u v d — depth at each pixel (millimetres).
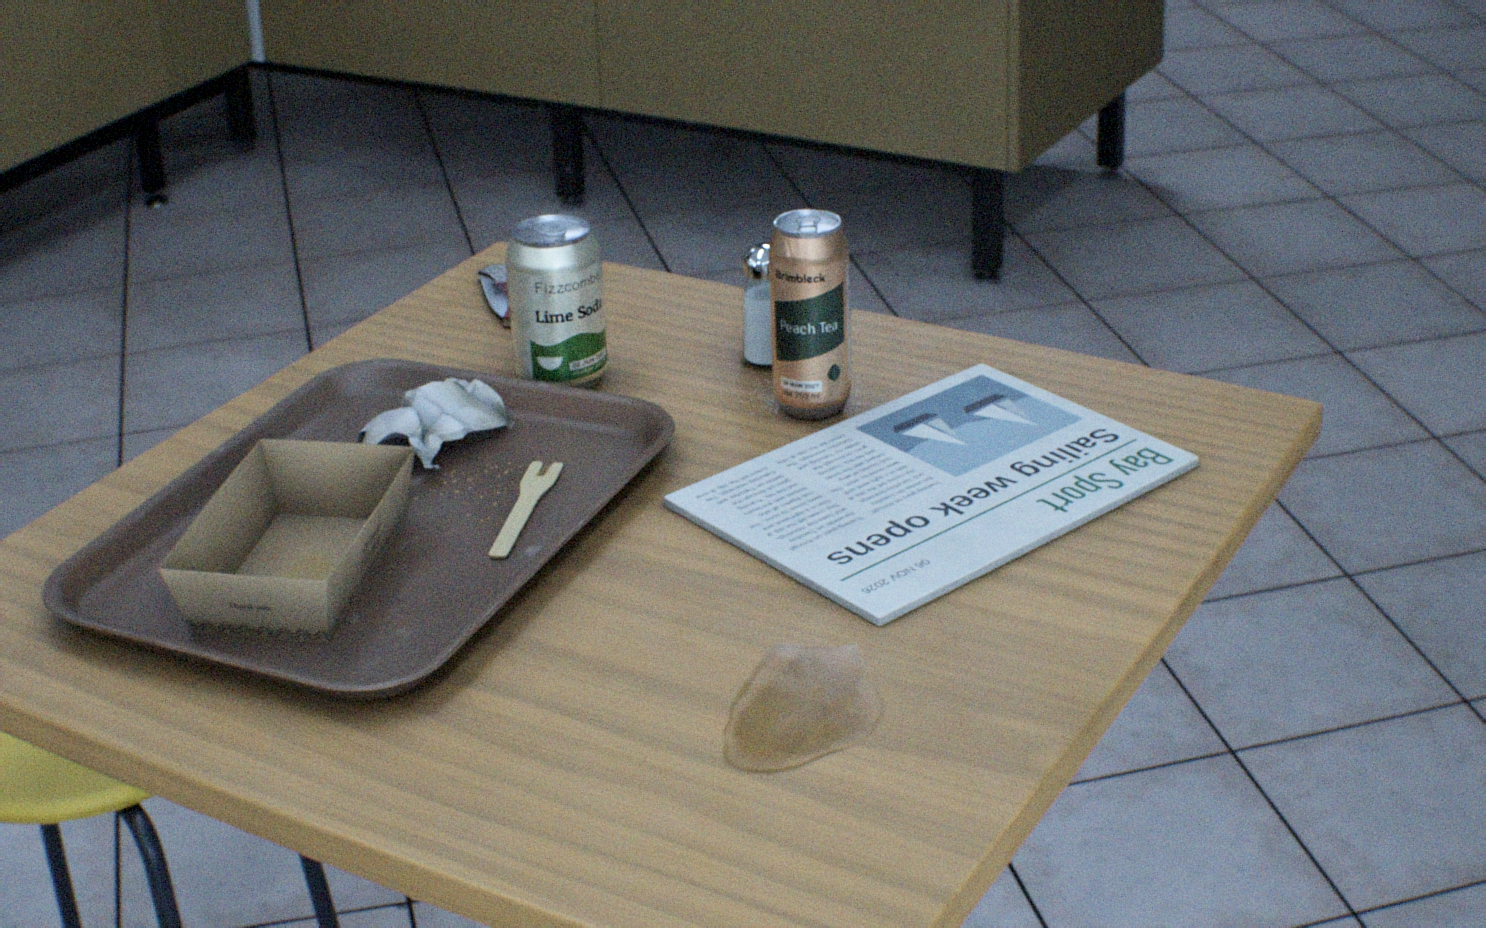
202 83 4141
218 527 1328
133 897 2248
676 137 4314
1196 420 1482
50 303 3710
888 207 3930
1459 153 4103
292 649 1261
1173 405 1504
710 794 1128
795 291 1458
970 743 1158
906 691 1205
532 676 1234
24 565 1367
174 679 1243
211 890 2258
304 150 4355
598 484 1428
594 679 1229
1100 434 1454
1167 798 2338
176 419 3276
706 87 3676
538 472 1440
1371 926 2124
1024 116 3419
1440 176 3992
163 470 1478
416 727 1192
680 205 3979
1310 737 2424
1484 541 2790
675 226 3887
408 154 4299
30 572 1359
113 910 2229
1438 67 4591
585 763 1157
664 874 1070
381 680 1194
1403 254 3660
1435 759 2370
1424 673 2524
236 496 1356
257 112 4595
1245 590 2713
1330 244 3709
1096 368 1561
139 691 1232
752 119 3655
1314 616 2650
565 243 1504
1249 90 4471
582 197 4038
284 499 1403
